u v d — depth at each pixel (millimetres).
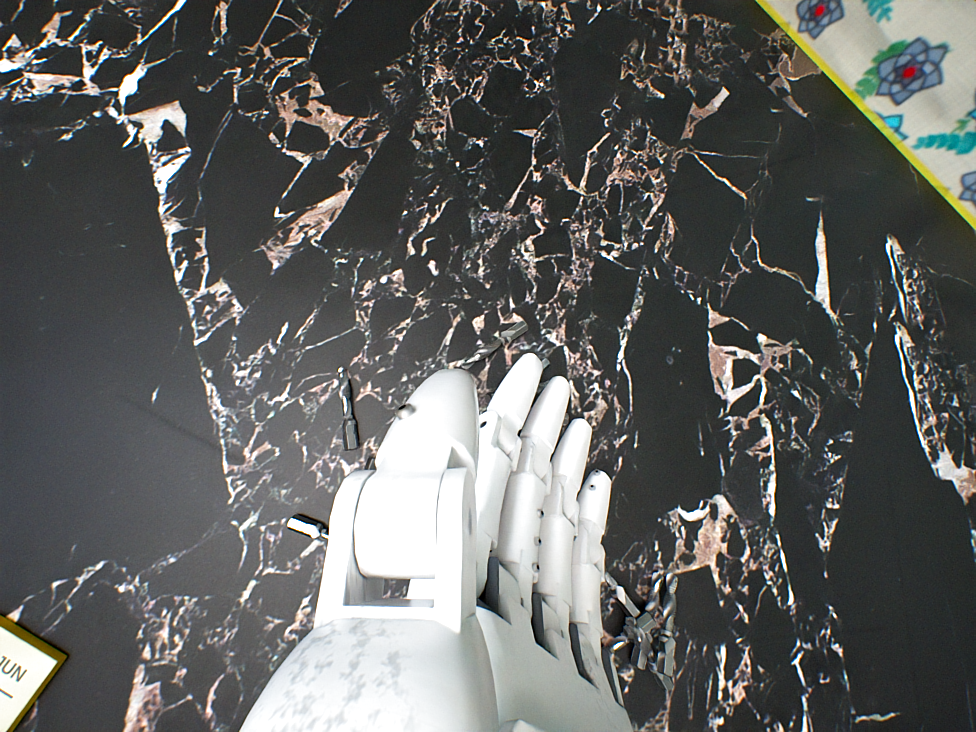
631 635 176
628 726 97
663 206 241
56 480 172
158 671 161
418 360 202
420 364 202
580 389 208
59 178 203
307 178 219
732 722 180
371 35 246
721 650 187
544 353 211
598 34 267
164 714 158
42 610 161
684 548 196
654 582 188
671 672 167
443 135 235
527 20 263
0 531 166
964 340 243
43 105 211
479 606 77
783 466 211
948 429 228
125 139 212
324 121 228
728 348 224
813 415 220
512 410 124
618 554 191
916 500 215
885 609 200
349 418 187
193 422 184
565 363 211
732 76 272
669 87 264
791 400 221
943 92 243
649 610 184
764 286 236
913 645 197
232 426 185
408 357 202
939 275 253
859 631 196
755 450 211
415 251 216
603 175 241
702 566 194
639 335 219
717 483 205
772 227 247
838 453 216
